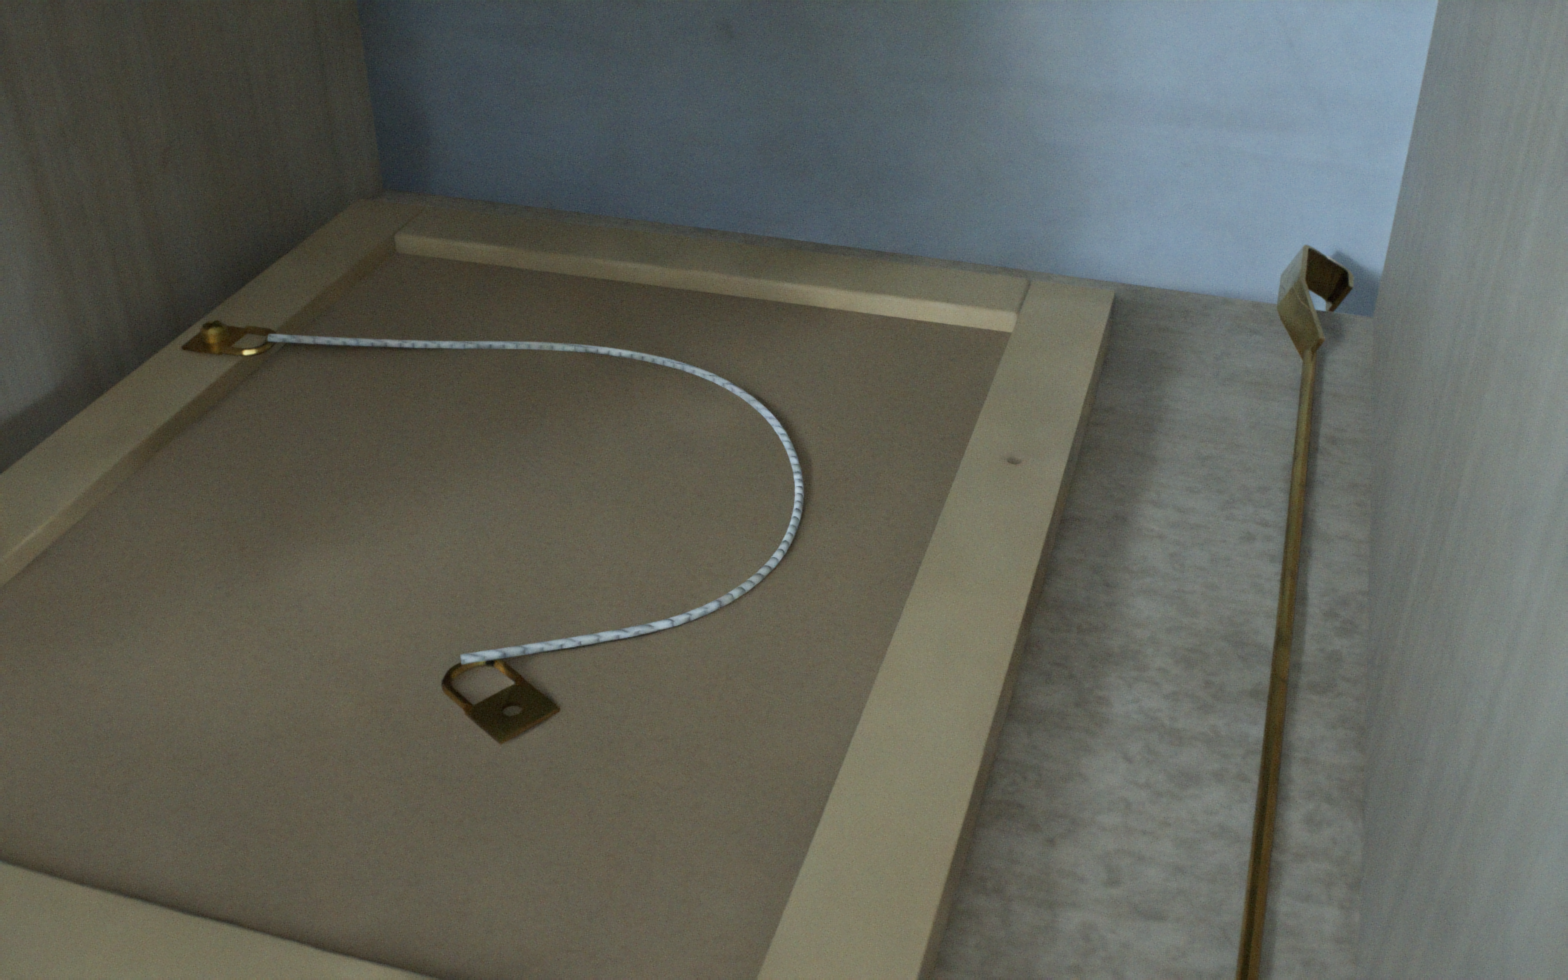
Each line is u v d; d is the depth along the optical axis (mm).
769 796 289
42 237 399
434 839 280
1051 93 512
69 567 348
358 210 498
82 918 256
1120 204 526
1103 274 541
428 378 419
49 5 387
